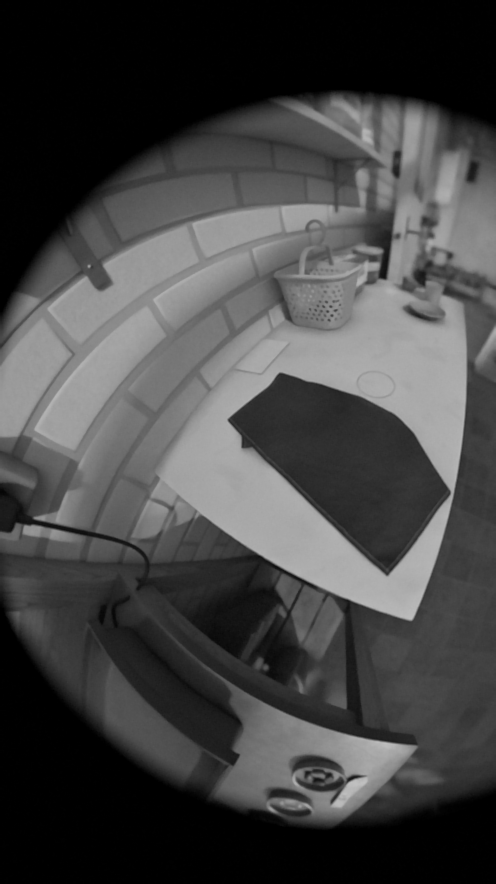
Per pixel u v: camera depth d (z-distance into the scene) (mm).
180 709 70
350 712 159
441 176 688
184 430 277
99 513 161
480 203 1121
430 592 858
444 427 274
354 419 248
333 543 210
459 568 901
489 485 1097
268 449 247
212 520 218
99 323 93
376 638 766
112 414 157
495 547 932
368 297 471
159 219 72
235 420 280
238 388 311
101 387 129
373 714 149
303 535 214
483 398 1414
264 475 244
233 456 255
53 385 69
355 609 653
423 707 542
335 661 710
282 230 239
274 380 307
